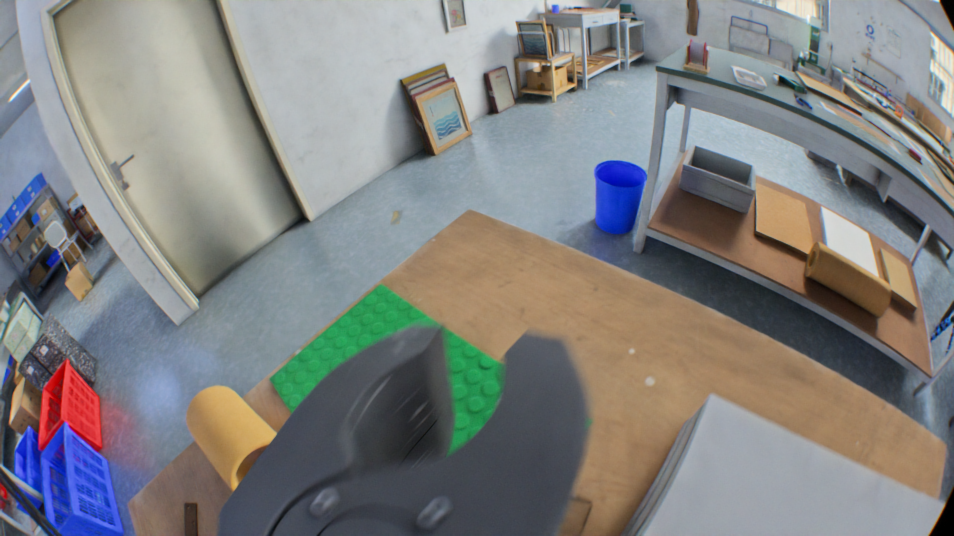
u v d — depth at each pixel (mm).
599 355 362
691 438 206
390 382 101
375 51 2013
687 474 183
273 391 398
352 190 2352
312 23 1618
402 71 2238
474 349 399
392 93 2261
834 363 751
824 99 677
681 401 295
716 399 218
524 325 415
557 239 1632
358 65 1975
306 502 55
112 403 1250
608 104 2877
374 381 94
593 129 2489
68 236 3193
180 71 1254
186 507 266
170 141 1377
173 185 1482
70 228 3290
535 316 421
